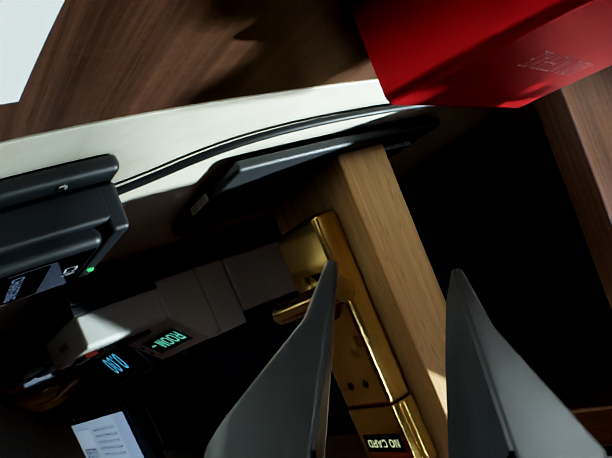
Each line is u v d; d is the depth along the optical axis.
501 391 0.148
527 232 0.812
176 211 0.473
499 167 0.802
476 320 0.168
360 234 0.475
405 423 0.498
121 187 0.337
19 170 0.252
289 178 0.475
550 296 0.826
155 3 0.180
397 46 0.239
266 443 0.122
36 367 0.697
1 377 0.764
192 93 0.265
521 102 0.355
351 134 0.471
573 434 0.141
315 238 0.477
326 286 0.166
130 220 0.434
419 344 0.482
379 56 0.243
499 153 0.794
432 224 0.910
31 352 0.681
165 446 1.443
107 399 1.749
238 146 0.356
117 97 0.233
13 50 0.163
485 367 0.154
